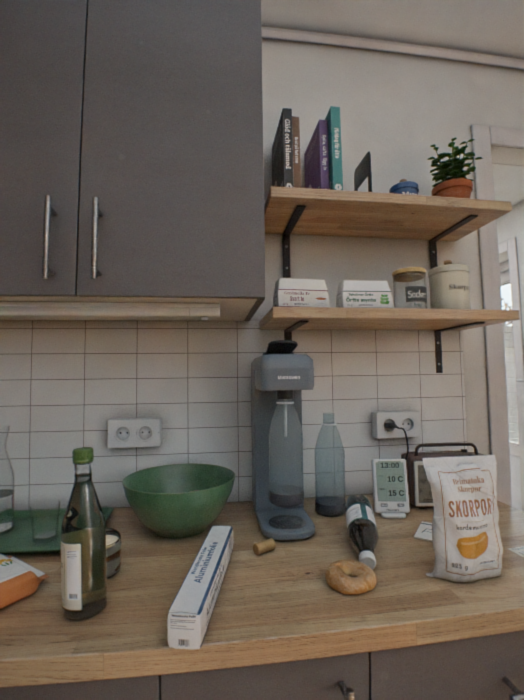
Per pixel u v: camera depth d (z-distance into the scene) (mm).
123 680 519
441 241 1270
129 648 509
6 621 563
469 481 679
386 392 1200
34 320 1079
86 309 826
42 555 782
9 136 773
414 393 1212
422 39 1271
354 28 1231
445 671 579
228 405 1134
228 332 1149
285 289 958
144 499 817
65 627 552
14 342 1068
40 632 540
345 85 1266
